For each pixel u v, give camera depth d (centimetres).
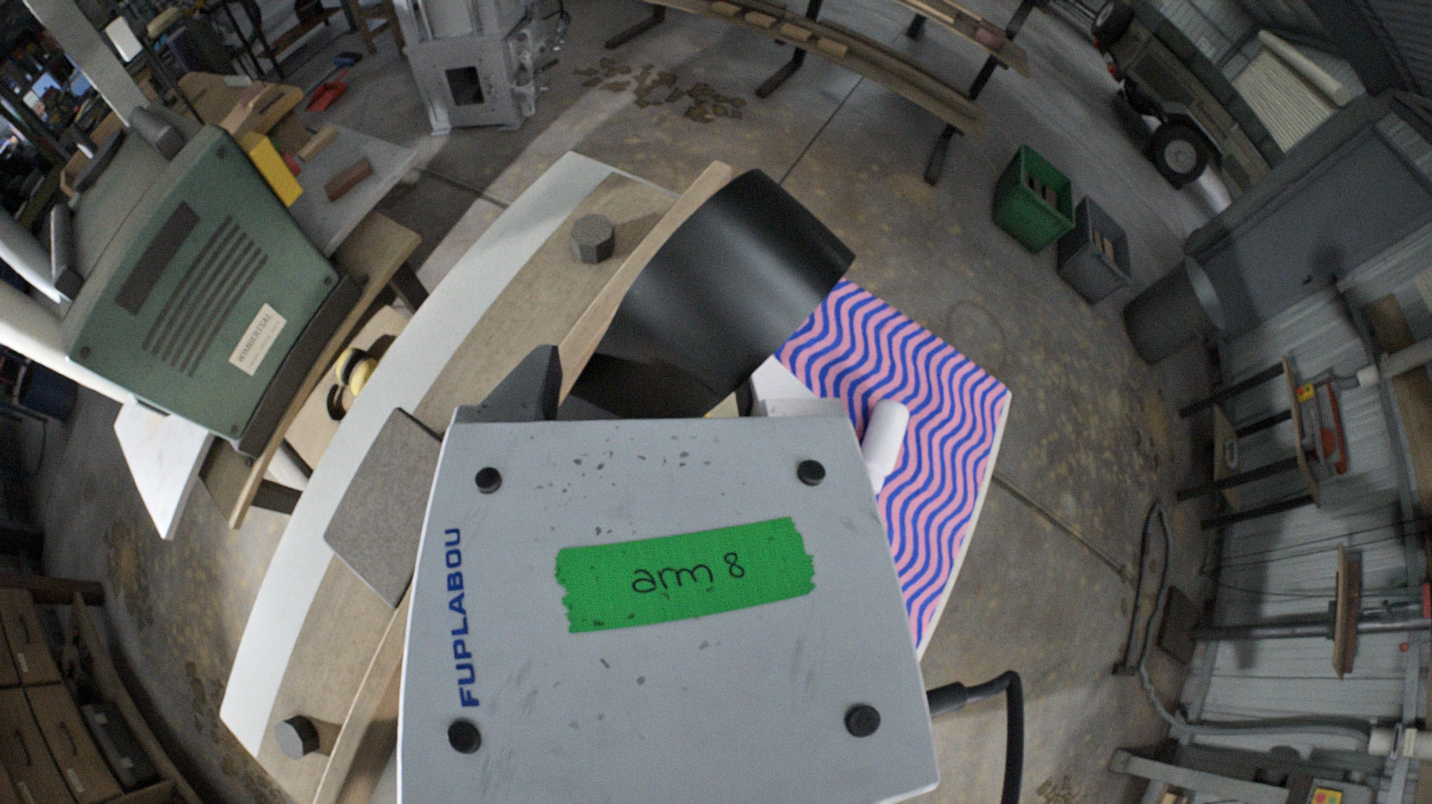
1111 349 166.0
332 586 30.8
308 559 32.4
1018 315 160.6
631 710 6.8
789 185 163.7
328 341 52.7
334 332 53.2
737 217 10.9
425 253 140.1
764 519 9.3
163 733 66.8
